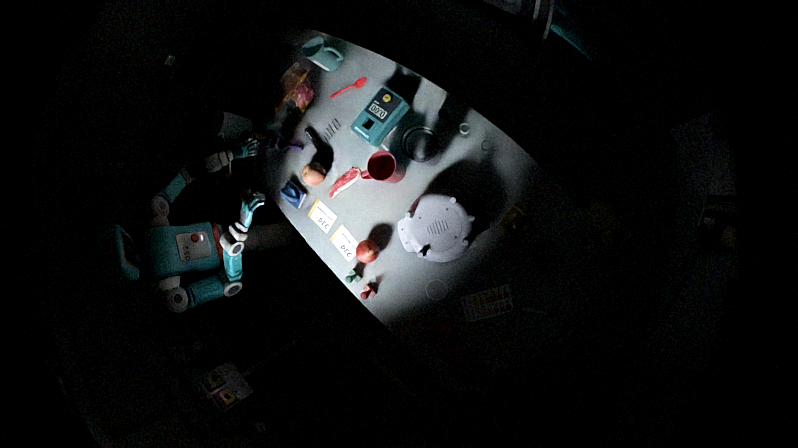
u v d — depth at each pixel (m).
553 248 0.501
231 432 0.849
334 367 1.875
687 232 0.547
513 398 1.193
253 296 2.401
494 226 0.569
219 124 0.821
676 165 0.577
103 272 0.247
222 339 1.824
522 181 0.526
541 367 1.243
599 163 0.991
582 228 0.463
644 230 0.843
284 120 0.818
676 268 0.633
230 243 0.555
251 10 1.477
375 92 0.659
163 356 1.172
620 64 0.665
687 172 0.490
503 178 0.546
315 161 0.772
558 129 1.094
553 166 1.147
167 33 0.916
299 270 2.022
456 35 1.254
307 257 1.964
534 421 0.877
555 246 0.502
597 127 0.954
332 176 0.749
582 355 1.092
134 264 0.357
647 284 0.824
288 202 0.840
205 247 0.613
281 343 2.125
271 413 1.534
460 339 0.632
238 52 1.851
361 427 1.509
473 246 0.541
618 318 0.956
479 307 0.601
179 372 0.921
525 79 1.126
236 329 2.040
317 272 1.937
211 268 0.624
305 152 0.786
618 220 0.716
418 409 1.696
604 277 0.434
